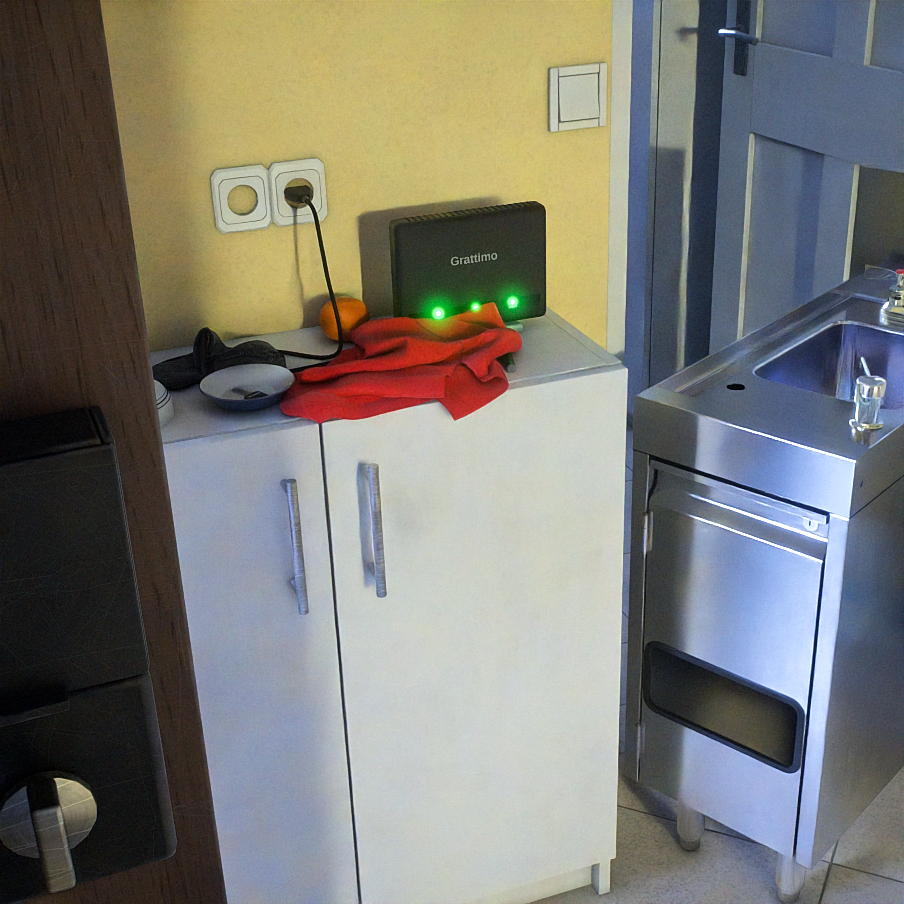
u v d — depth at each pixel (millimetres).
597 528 1663
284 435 1462
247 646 1552
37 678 442
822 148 2592
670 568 1761
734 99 2818
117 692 460
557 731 1774
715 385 1787
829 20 2519
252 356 1556
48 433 427
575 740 1791
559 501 1626
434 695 1677
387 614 1604
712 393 1763
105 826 479
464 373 1551
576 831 1860
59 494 420
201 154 1610
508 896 1927
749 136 2797
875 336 1974
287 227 1683
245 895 1698
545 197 1792
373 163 1689
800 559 1614
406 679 1652
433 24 1646
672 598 1777
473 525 1596
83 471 420
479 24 1666
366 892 1768
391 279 1761
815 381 1989
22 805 456
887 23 2382
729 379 1804
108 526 430
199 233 1647
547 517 1630
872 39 2425
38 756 458
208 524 1472
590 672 1753
